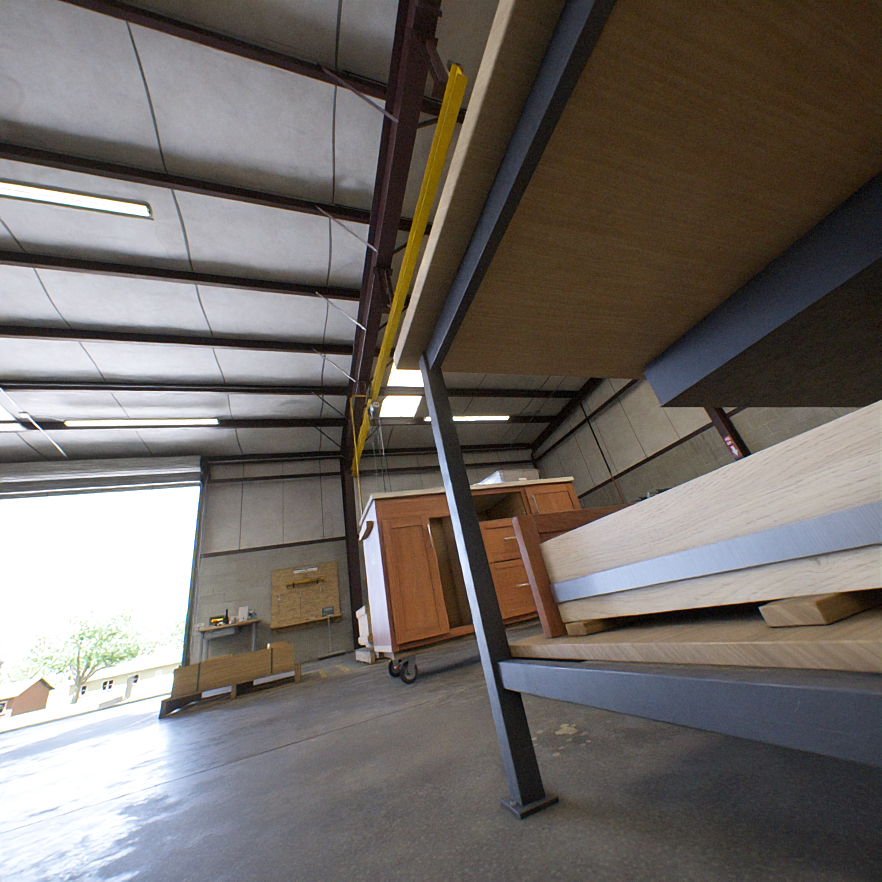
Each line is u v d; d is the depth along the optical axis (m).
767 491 0.341
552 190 0.594
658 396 1.129
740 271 0.855
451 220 0.605
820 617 0.280
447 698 1.331
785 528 0.324
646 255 0.755
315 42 3.671
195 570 7.721
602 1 0.369
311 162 4.472
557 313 0.859
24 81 3.429
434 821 0.541
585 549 0.545
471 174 0.547
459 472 0.748
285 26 3.541
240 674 3.136
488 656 0.600
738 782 0.474
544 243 0.680
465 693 1.347
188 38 3.355
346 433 9.066
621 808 0.474
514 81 0.460
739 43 0.471
